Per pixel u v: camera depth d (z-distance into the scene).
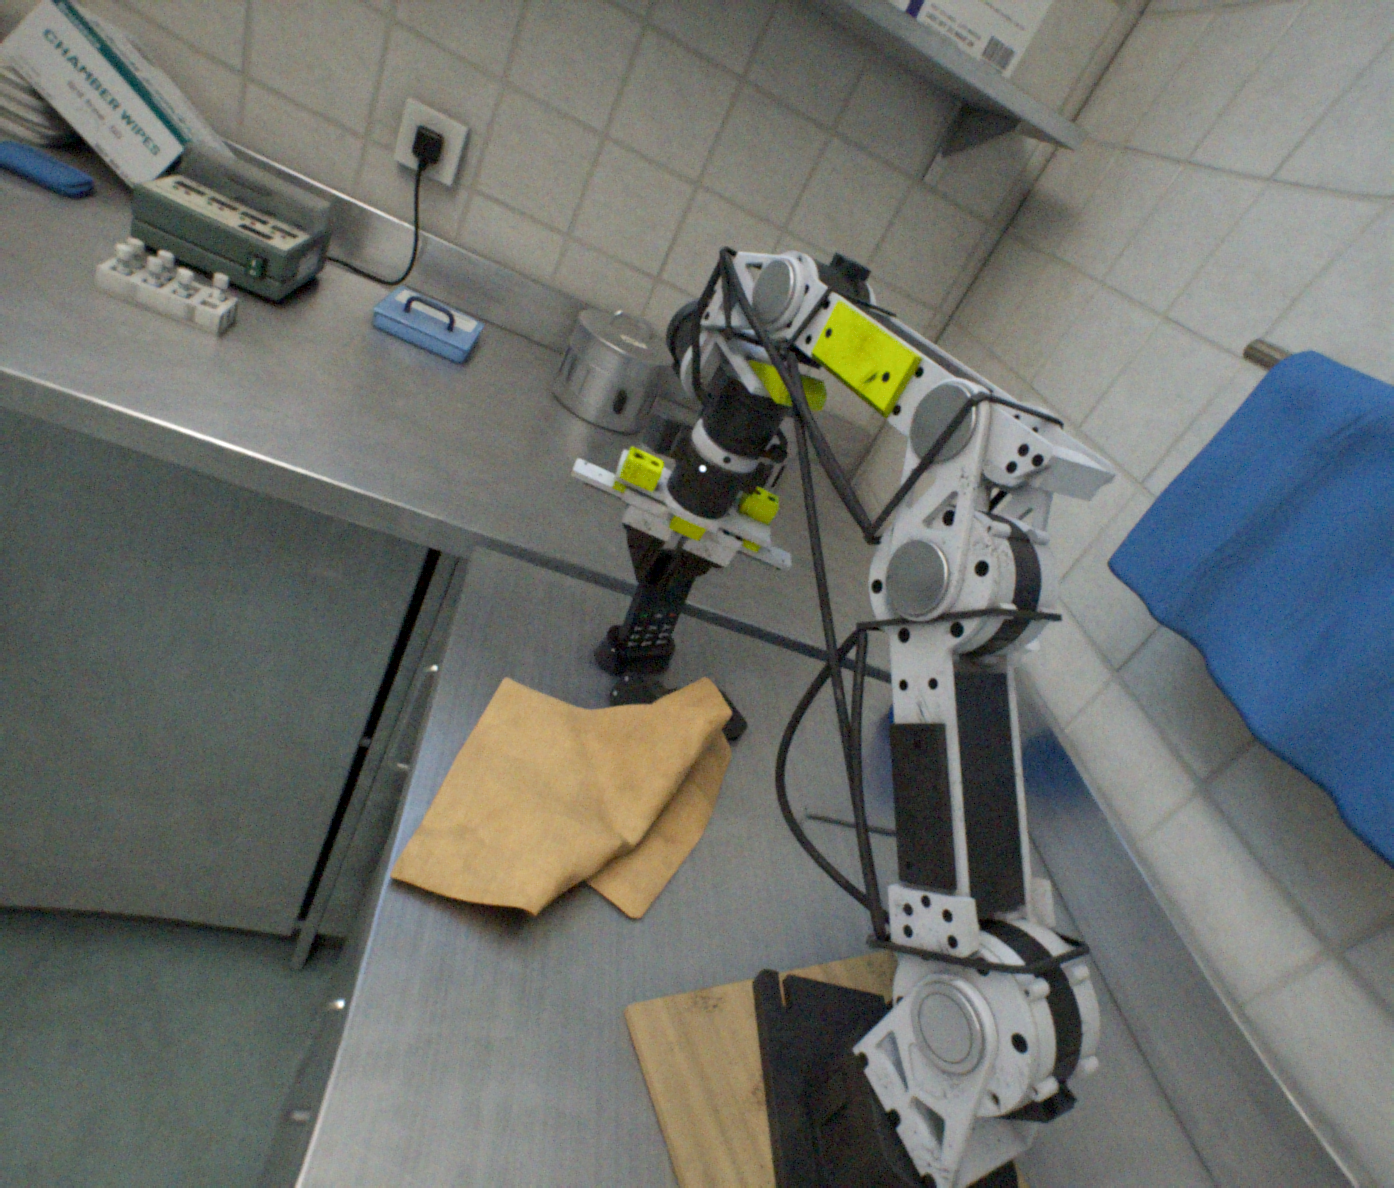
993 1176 0.451
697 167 1.281
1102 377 1.046
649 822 0.623
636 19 1.171
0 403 0.752
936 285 1.418
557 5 1.153
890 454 1.489
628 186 1.286
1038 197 1.319
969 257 1.400
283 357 0.966
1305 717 0.584
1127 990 0.730
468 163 1.247
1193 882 0.730
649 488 0.666
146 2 1.129
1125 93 1.201
